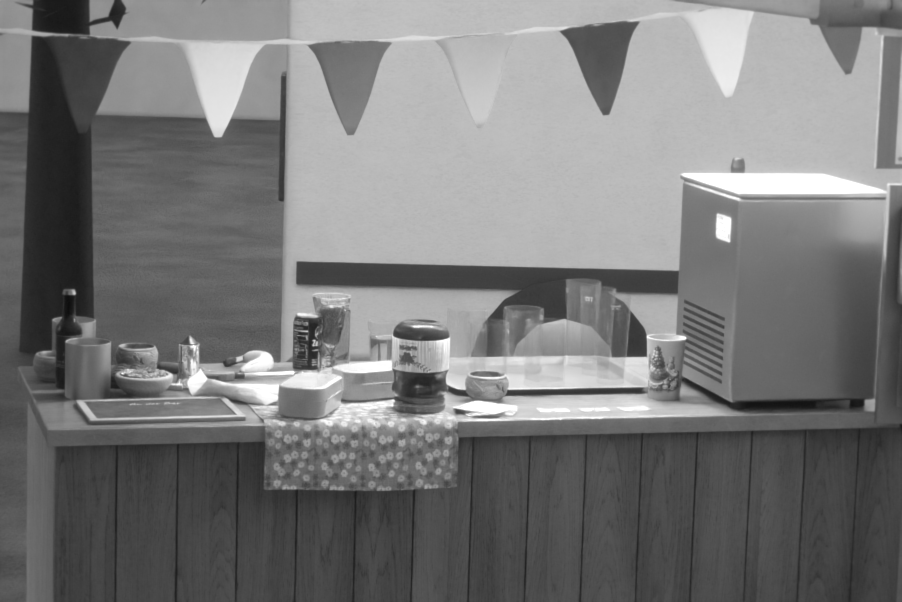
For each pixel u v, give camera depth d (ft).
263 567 16.132
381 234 29.112
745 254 16.546
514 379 17.571
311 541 16.185
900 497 17.145
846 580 17.143
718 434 16.751
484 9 28.760
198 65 19.989
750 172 29.149
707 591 16.906
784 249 16.608
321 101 28.856
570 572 16.648
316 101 28.854
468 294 29.253
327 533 16.202
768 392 16.737
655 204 29.168
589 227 29.182
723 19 20.989
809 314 16.722
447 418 16.113
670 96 28.984
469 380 16.683
